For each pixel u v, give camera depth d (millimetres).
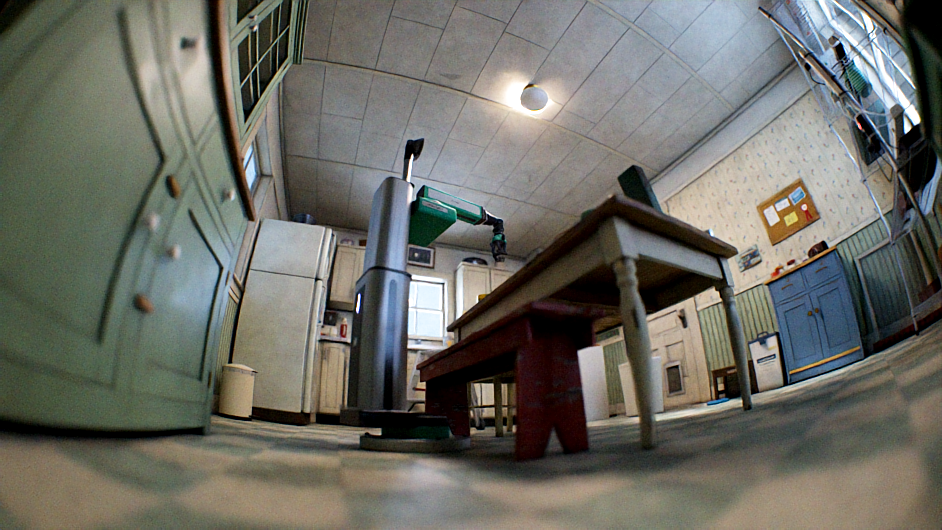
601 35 1955
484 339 1169
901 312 840
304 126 2702
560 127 2880
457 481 601
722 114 2468
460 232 4638
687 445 659
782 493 189
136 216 399
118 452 266
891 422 150
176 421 568
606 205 973
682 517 242
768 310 2078
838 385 658
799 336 1528
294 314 2475
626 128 2839
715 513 221
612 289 1615
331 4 1656
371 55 2120
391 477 621
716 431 744
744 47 1714
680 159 3122
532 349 1002
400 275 1415
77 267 242
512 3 1772
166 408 524
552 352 1028
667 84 2288
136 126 329
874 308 1120
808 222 1745
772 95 1959
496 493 489
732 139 2482
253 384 1917
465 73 2349
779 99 1894
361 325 1307
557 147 3140
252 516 256
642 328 856
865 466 120
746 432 584
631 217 1010
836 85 546
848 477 128
